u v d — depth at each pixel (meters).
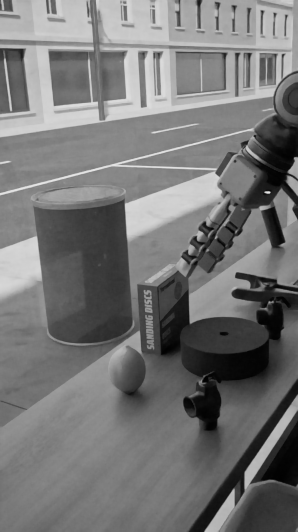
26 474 0.743
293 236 1.745
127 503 0.682
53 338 3.634
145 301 1.020
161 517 0.657
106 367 1.009
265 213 1.625
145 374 0.916
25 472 0.747
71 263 3.365
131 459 0.760
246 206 0.740
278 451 2.233
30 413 0.880
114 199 3.340
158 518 0.656
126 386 0.895
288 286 1.234
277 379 0.938
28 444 0.805
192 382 0.944
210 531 1.780
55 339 3.617
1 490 0.716
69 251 3.341
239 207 0.800
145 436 0.808
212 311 1.223
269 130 0.701
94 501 0.688
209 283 1.389
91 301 3.445
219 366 0.935
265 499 1.117
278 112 0.692
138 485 0.711
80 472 0.741
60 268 3.398
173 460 0.754
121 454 0.772
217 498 0.694
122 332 3.620
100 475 0.733
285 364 0.985
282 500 1.112
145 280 1.031
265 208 1.620
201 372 0.954
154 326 1.028
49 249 3.397
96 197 3.374
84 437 0.813
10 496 0.704
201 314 1.211
